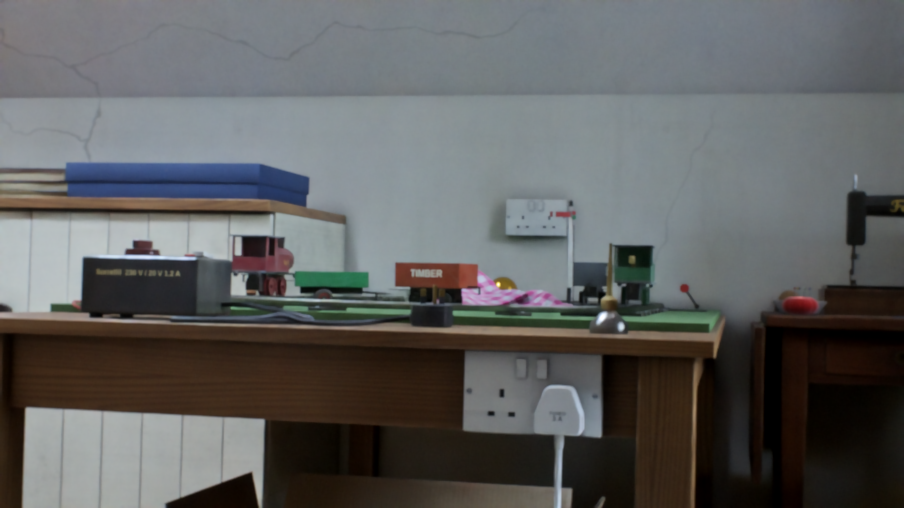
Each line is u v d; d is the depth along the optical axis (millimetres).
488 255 3172
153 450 2773
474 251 3179
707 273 3060
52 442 2823
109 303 1536
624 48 3024
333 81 3235
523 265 3153
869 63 2941
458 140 3196
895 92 2982
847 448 2982
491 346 1367
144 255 1568
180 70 3293
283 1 3094
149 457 2774
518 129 3166
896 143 2980
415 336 1385
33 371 1531
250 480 2010
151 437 2774
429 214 3206
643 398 1362
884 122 2987
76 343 1521
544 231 3112
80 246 2823
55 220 2837
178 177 2844
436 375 1429
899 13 2841
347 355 1451
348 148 3255
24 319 1482
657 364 1360
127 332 1455
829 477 2988
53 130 3428
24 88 3425
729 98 3062
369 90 3236
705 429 2942
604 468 3097
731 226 3052
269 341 1420
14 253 2856
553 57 3075
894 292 2627
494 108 3180
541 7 2985
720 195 3059
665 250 3082
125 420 2788
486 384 1384
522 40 3056
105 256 1541
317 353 1458
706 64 3016
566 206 3103
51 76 3380
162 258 1525
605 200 3116
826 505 2988
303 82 3253
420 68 3162
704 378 2946
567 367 1367
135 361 1504
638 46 3013
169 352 1496
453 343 1376
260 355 1472
